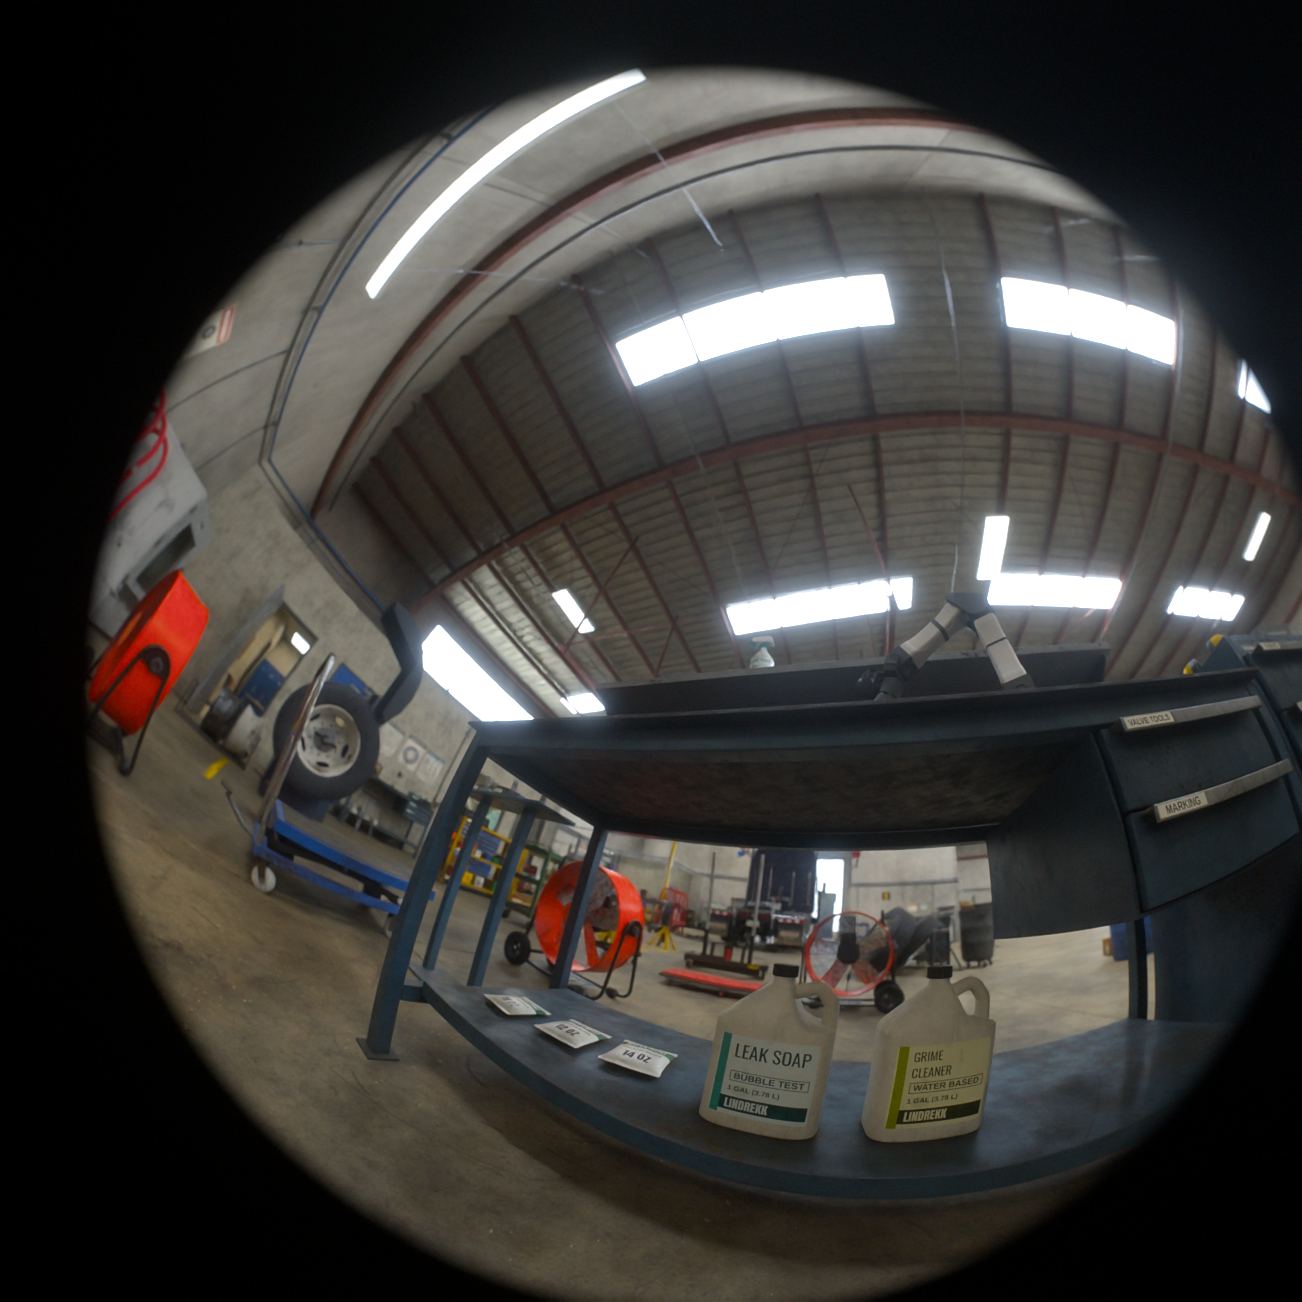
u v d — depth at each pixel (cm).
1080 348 209.7
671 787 79.2
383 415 358.6
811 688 103.5
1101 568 525.9
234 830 57.6
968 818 71.1
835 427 473.6
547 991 73.6
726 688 110.7
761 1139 23.4
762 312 376.7
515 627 1057.7
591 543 803.2
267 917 37.1
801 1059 31.6
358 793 372.8
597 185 103.3
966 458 512.0
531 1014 52.0
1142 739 25.4
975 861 1786.8
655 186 131.9
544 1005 62.0
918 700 41.1
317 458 311.8
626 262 303.4
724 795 77.5
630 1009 129.6
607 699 128.1
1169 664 567.4
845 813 76.1
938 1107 20.2
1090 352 202.0
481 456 605.0
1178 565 368.1
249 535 186.5
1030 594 679.7
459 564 857.0
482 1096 32.3
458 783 66.8
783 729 49.4
